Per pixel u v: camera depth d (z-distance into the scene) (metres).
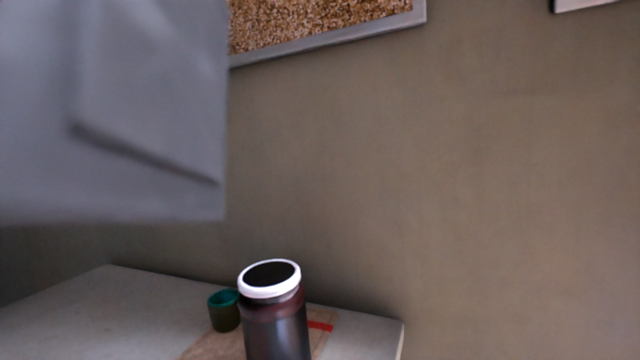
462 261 0.385
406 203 0.401
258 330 0.280
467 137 0.354
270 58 0.432
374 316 0.443
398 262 0.423
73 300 0.571
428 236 0.397
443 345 0.419
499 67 0.326
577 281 0.336
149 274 0.659
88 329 0.472
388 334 0.401
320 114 0.428
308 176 0.457
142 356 0.400
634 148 0.293
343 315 0.452
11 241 0.999
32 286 1.000
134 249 0.698
